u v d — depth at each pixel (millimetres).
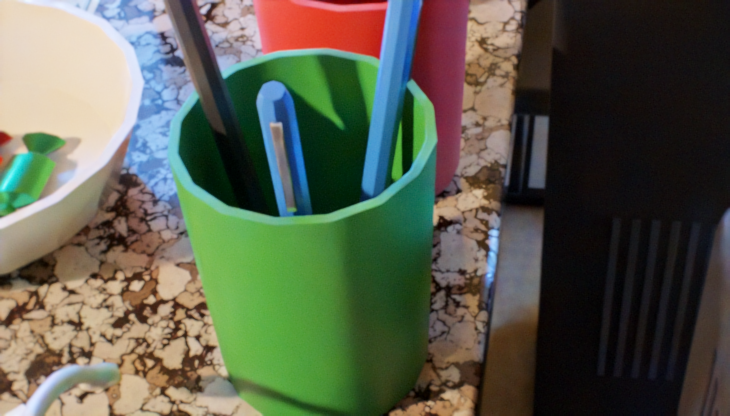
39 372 432
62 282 462
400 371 405
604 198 633
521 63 568
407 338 396
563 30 564
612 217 641
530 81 852
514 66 543
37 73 528
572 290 684
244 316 374
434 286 452
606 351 716
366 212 340
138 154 512
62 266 468
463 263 459
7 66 529
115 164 459
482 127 514
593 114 595
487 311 444
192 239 377
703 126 591
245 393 413
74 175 497
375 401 405
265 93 304
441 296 448
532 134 960
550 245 662
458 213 478
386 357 391
